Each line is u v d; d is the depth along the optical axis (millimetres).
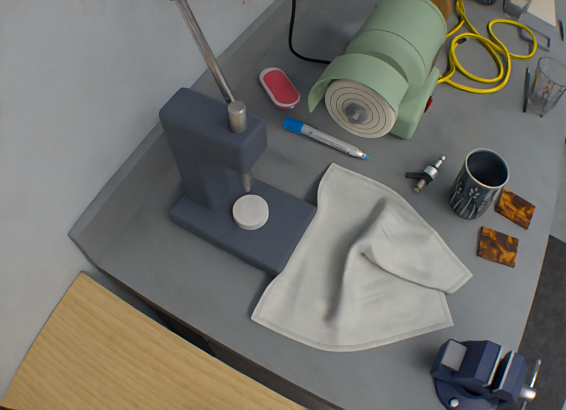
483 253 623
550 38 883
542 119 764
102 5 438
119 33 488
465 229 650
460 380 487
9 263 469
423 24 614
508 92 796
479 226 652
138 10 497
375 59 552
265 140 494
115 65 509
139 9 498
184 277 614
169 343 568
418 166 705
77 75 458
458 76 811
